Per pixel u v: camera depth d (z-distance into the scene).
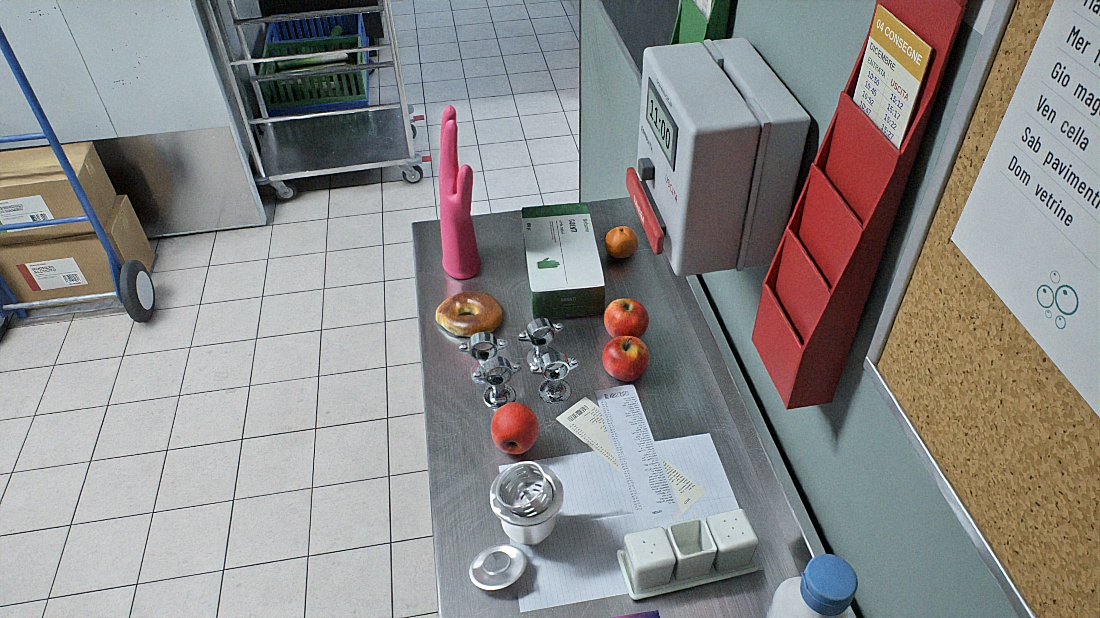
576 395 1.164
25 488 2.089
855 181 0.717
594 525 1.005
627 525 1.005
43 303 2.464
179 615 1.827
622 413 1.137
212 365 2.402
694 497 1.032
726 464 1.070
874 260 0.722
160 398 2.312
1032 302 0.519
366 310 2.569
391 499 2.045
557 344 1.240
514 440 1.047
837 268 0.748
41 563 1.929
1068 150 0.472
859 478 0.838
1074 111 0.464
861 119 0.693
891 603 0.805
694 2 1.066
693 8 1.052
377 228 2.888
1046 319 0.509
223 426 2.230
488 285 1.345
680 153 0.849
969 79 0.546
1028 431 0.540
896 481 0.763
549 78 3.710
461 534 1.000
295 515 2.015
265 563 1.921
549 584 0.948
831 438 0.892
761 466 1.032
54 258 2.476
